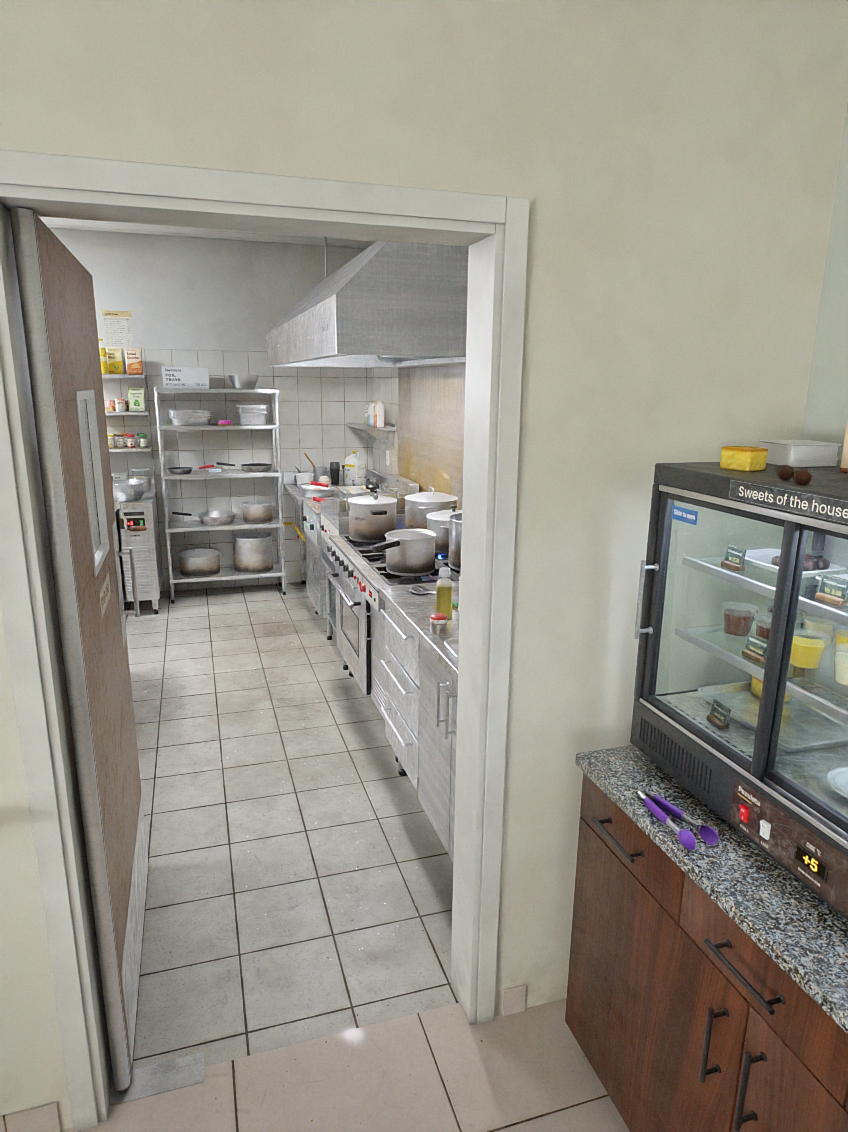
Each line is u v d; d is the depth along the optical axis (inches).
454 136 58.68
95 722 66.79
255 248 230.19
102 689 72.62
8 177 50.14
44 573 58.88
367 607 144.04
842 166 69.32
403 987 86.65
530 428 66.76
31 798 60.80
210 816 120.14
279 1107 72.17
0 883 62.30
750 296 70.27
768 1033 48.26
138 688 169.51
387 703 129.80
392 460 232.33
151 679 174.67
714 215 67.11
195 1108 71.98
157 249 222.16
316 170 56.27
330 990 86.10
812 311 72.77
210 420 227.11
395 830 116.96
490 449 65.83
